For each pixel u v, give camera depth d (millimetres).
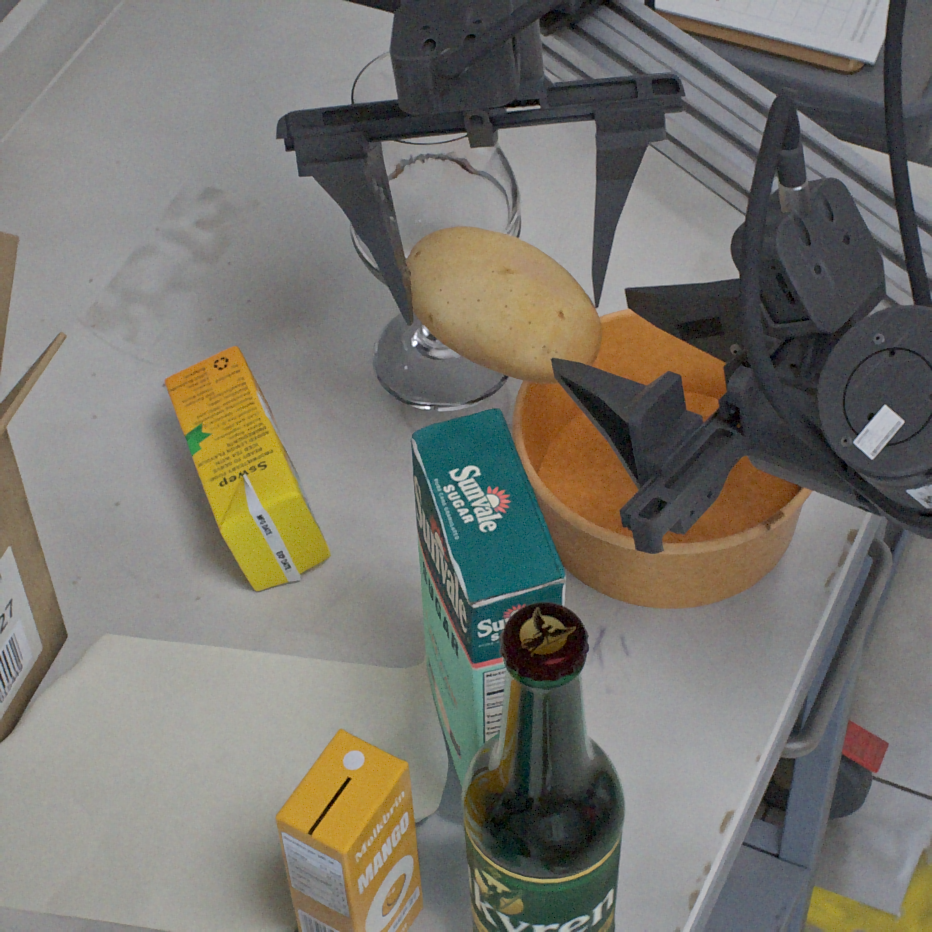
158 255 1188
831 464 799
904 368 745
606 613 1027
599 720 989
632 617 1025
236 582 1046
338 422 1107
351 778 880
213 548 1059
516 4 888
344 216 1201
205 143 1244
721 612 1025
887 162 1216
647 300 925
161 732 992
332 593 1040
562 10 1250
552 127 1242
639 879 937
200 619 1033
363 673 1009
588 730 986
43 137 1253
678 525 851
